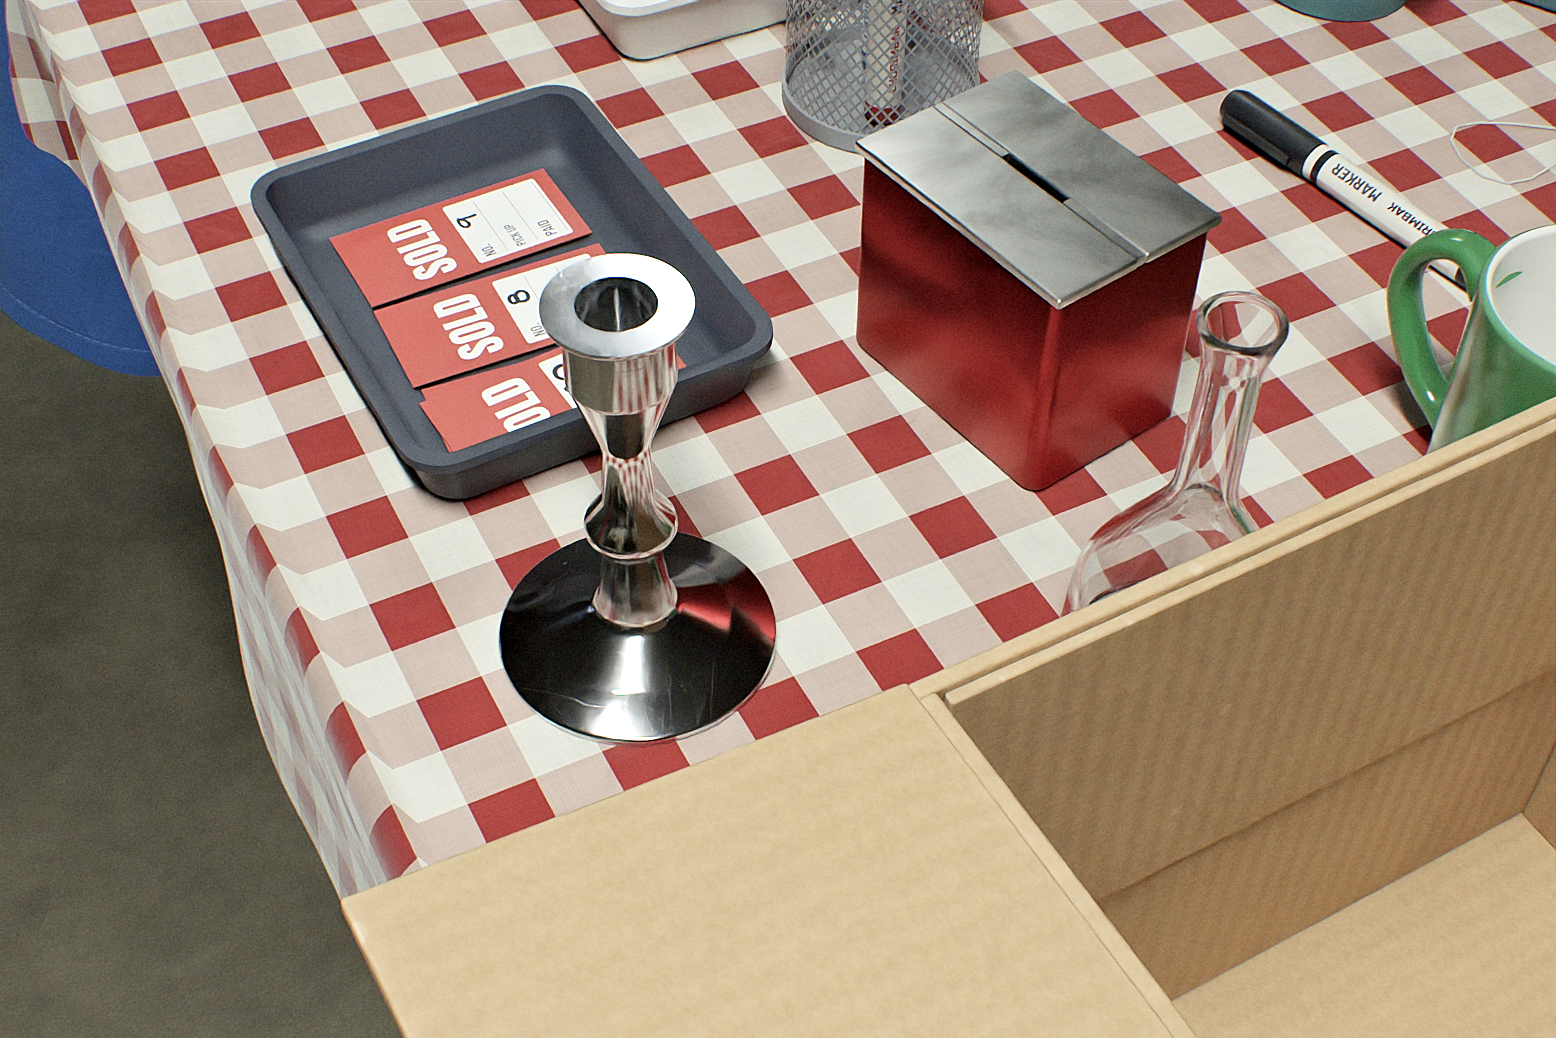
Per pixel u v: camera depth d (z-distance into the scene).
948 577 0.679
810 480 0.709
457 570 0.681
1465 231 0.667
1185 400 0.736
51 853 1.485
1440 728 0.533
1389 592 0.456
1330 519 0.426
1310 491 0.706
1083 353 0.665
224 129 0.844
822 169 0.825
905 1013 0.342
